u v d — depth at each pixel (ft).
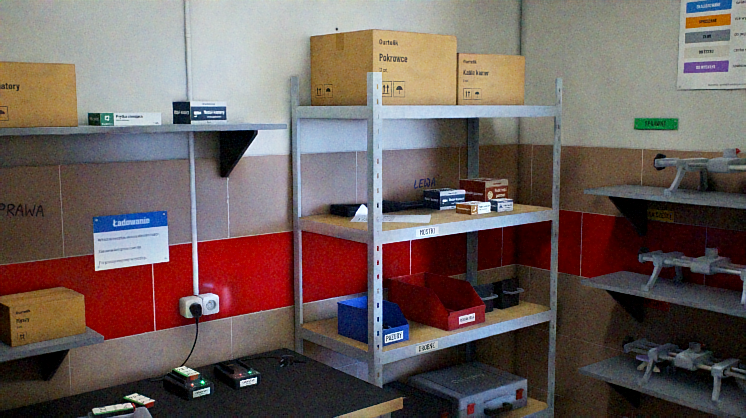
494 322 10.465
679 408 10.979
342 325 9.864
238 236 9.754
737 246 10.158
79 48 8.359
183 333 9.411
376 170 8.887
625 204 10.764
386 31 9.102
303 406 8.247
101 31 8.486
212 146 9.433
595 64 11.596
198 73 9.232
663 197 9.816
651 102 10.947
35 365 8.370
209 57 9.300
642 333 11.336
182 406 8.260
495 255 12.733
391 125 11.135
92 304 8.691
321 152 10.413
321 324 10.398
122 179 8.770
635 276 11.093
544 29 12.256
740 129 10.019
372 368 9.175
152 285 9.109
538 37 12.358
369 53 9.041
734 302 9.596
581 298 12.110
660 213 10.956
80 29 8.347
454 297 10.871
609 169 11.540
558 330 12.502
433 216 10.240
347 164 10.699
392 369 11.566
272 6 9.763
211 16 9.267
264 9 9.698
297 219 10.141
